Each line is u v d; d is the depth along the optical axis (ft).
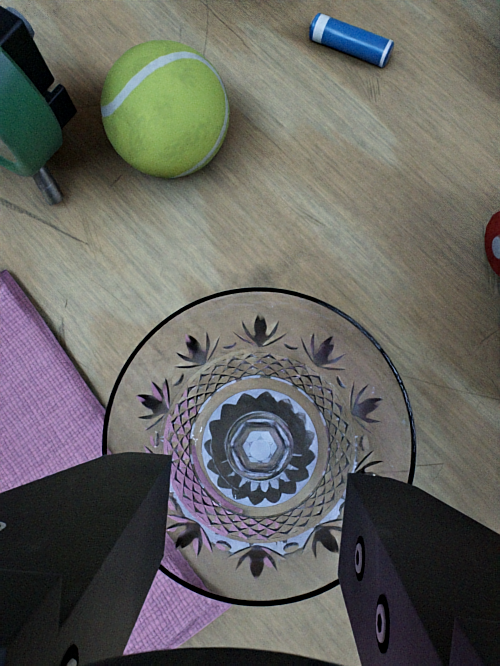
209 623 0.826
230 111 1.043
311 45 1.074
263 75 1.061
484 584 0.259
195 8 1.105
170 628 0.787
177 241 0.981
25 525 0.278
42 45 1.094
